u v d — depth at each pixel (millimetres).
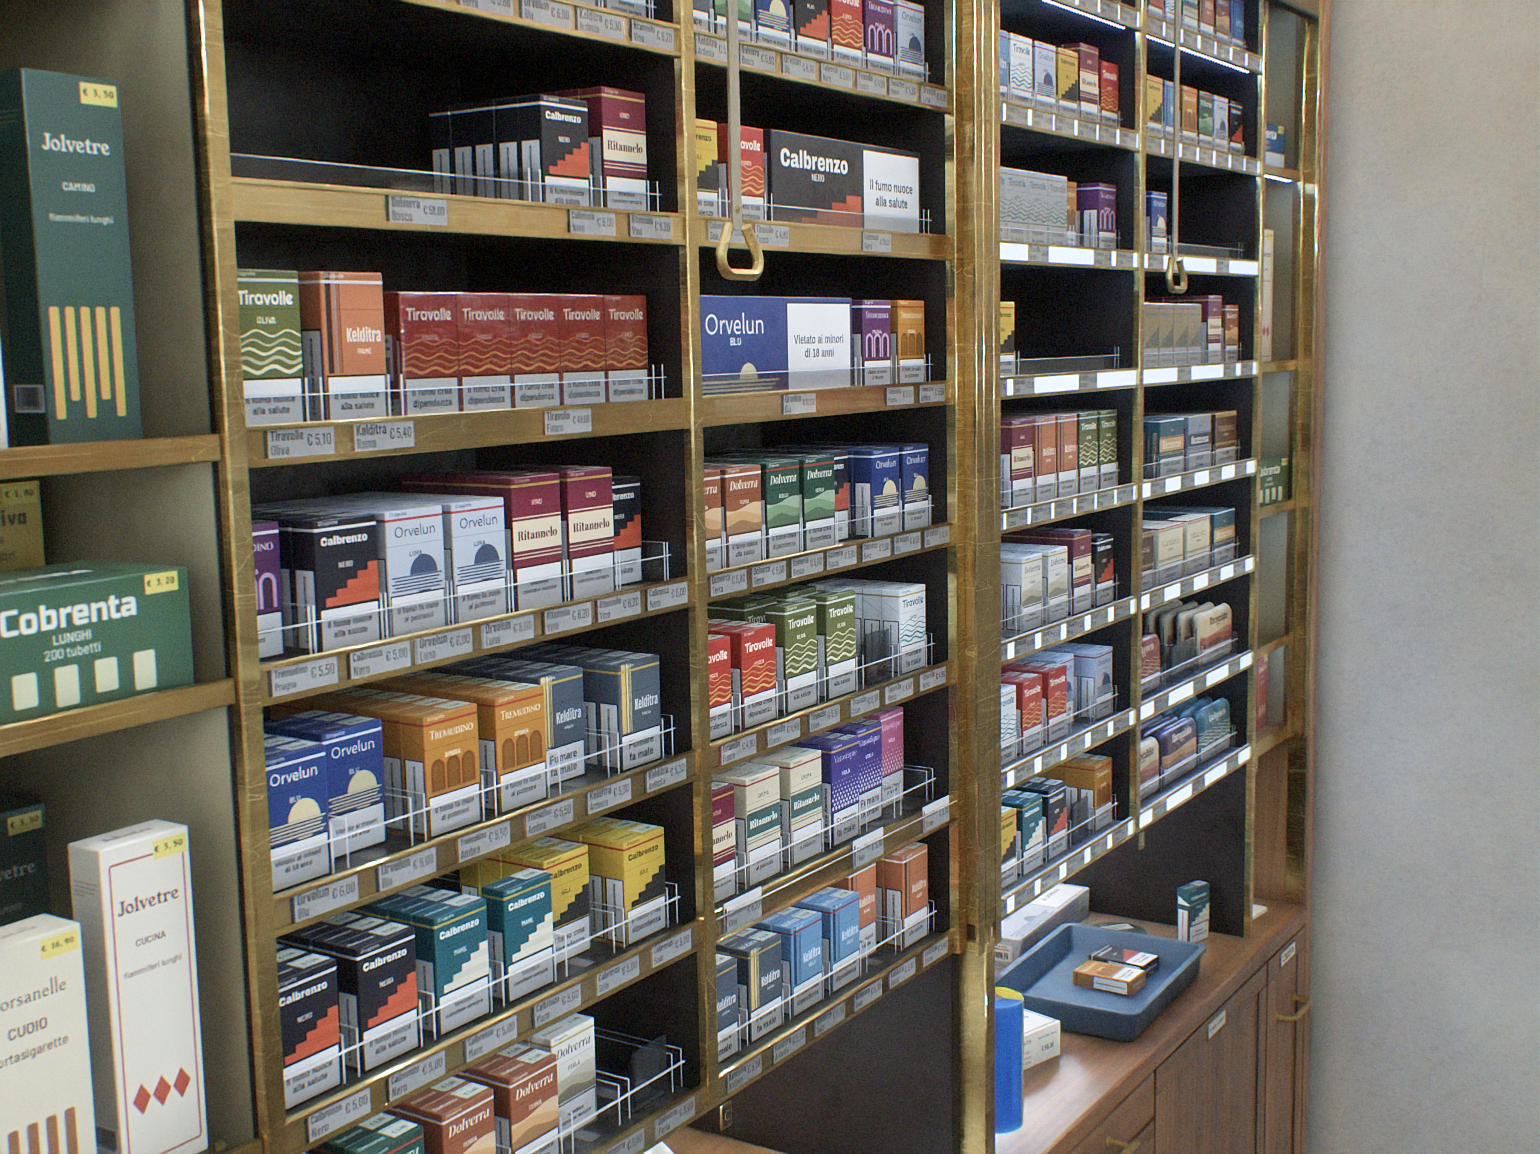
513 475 1318
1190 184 2651
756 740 1544
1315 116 2722
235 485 1047
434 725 1239
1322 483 2855
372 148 1443
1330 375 2827
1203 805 2759
